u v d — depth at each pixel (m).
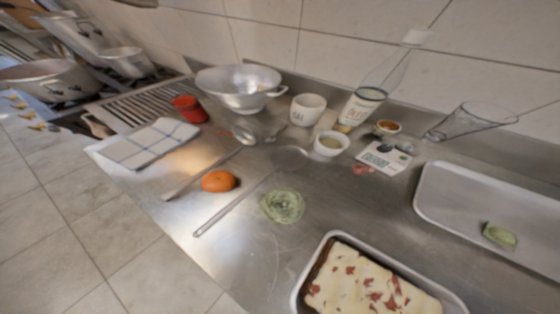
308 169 0.335
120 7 0.677
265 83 0.472
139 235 0.936
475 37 0.228
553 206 0.288
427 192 0.304
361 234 0.252
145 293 0.769
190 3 0.456
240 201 0.280
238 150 0.361
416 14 0.241
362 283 0.184
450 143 0.371
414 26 0.252
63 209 1.025
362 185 0.312
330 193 0.299
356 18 0.283
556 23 0.187
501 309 0.198
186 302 0.751
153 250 0.888
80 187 1.131
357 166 0.332
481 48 0.234
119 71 0.707
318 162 0.348
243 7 0.379
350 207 0.281
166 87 0.699
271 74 0.434
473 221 0.270
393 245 0.243
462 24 0.225
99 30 0.706
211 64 0.658
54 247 0.885
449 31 0.237
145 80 0.797
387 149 0.310
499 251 0.240
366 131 0.422
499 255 0.238
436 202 0.291
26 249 0.876
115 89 0.679
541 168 0.312
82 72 0.603
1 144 1.383
